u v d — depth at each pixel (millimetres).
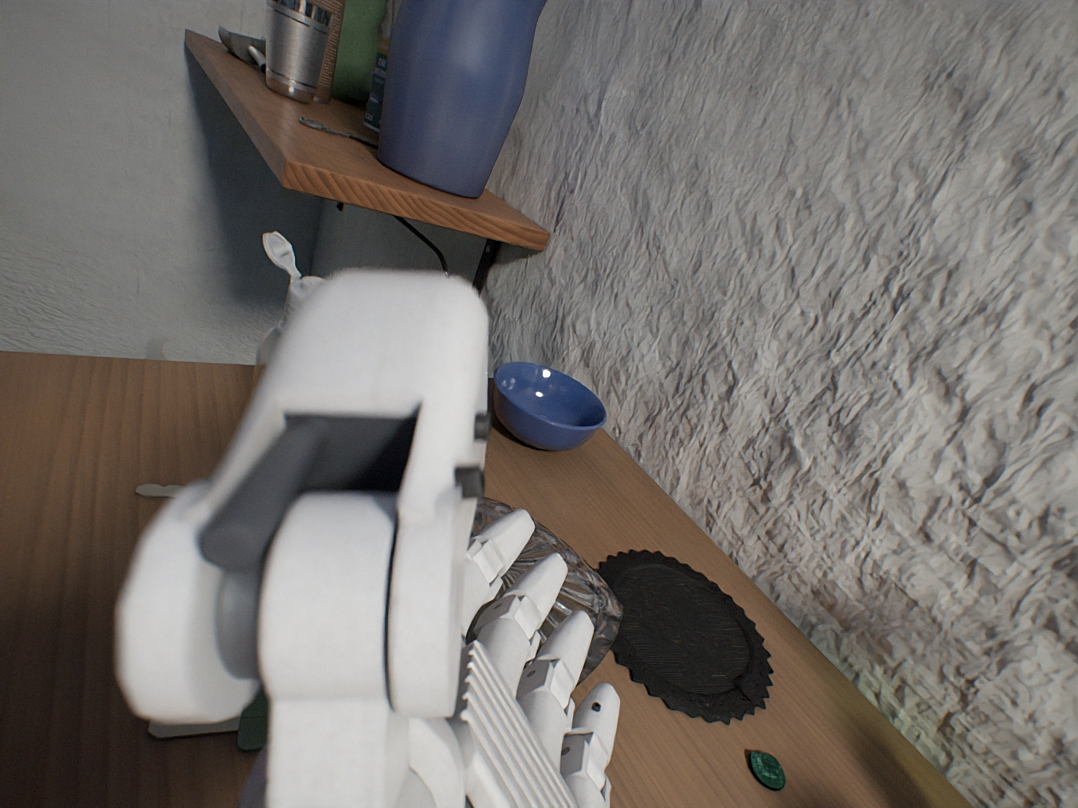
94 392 293
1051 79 264
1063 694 264
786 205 368
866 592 332
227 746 181
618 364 493
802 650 339
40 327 1043
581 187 529
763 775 247
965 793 295
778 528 376
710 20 413
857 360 334
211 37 924
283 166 401
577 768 131
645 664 277
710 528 419
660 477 457
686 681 280
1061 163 262
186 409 310
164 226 1047
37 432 258
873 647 329
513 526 165
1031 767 274
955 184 294
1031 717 273
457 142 493
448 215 489
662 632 304
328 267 1141
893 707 321
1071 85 259
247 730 185
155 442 280
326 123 611
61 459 250
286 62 637
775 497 377
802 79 358
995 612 283
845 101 337
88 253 1012
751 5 386
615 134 492
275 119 512
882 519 324
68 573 209
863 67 329
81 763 164
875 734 301
